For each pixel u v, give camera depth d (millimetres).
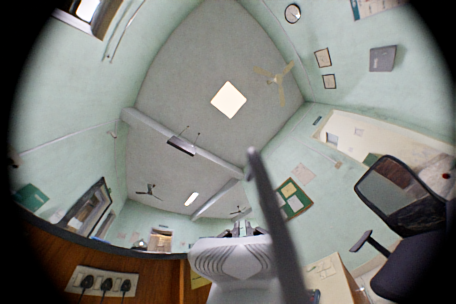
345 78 702
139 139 1477
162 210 3117
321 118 1470
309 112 1787
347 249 363
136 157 1647
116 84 546
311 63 988
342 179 820
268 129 2279
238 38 999
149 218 2425
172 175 2267
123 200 1874
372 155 902
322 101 1498
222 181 2930
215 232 4019
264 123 2150
